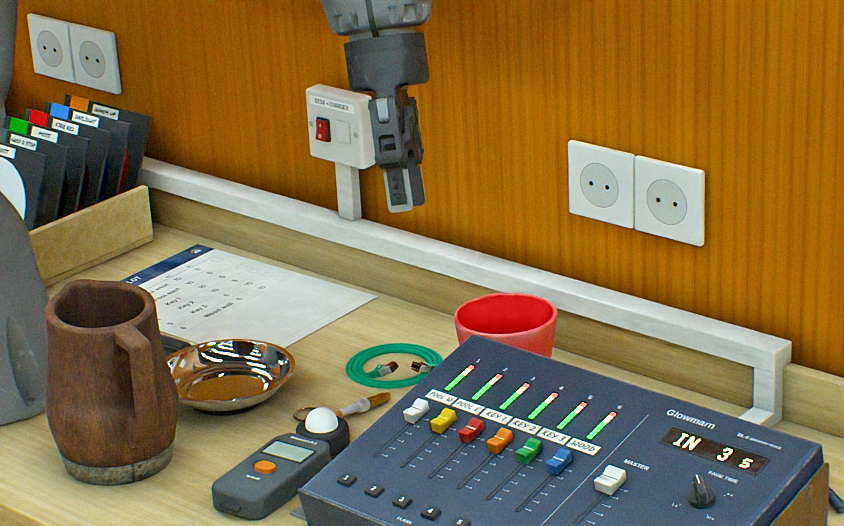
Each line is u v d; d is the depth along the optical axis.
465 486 1.829
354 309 2.349
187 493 1.974
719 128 2.021
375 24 1.816
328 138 2.338
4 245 2.100
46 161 2.425
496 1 2.157
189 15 2.491
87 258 2.492
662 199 2.088
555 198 2.198
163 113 2.589
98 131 2.503
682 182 2.064
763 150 1.995
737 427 1.825
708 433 1.826
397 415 1.937
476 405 1.926
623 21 2.055
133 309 2.016
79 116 2.571
